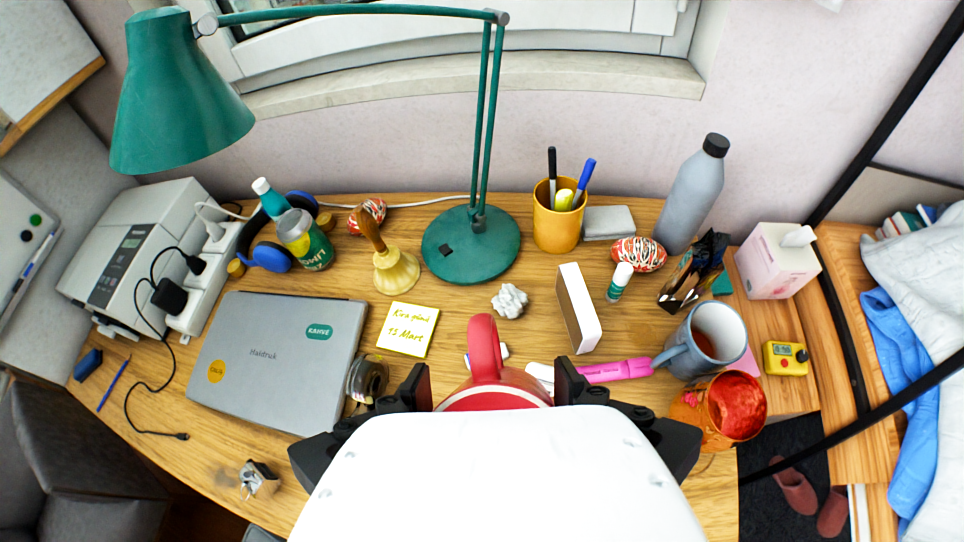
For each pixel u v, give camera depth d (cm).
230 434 40.6
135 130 15.0
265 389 42.3
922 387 21.7
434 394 42.0
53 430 51.2
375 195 65.4
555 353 43.1
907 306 27.1
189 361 48.6
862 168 35.6
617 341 42.7
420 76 45.3
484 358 17.3
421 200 62.6
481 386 16.0
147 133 15.4
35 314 41.8
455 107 48.8
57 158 45.3
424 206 61.6
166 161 16.6
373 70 49.8
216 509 91.7
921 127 27.3
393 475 7.4
